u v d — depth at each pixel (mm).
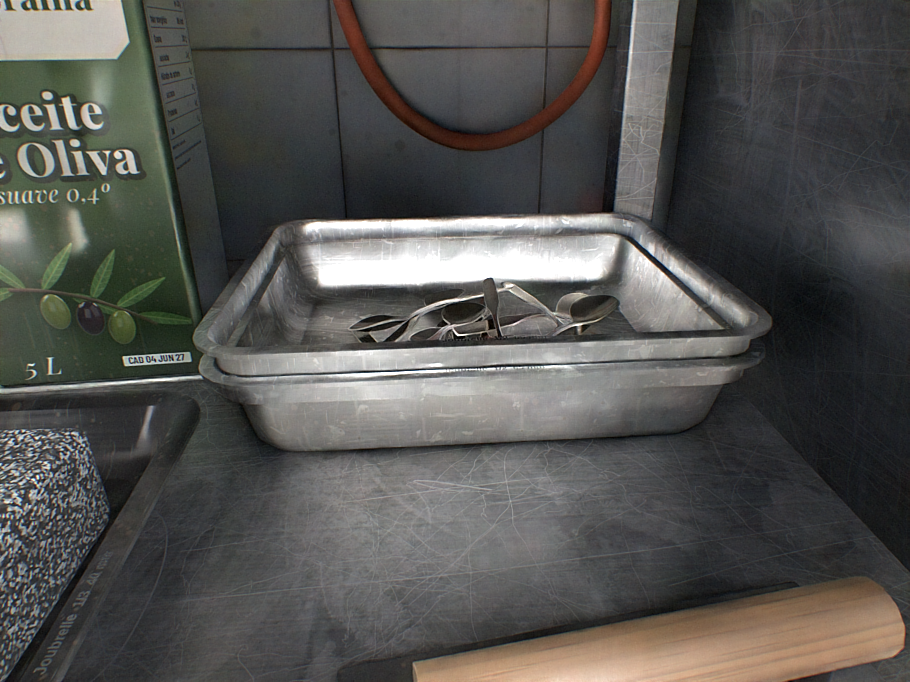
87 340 447
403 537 322
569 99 578
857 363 381
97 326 443
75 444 295
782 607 197
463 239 565
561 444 394
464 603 284
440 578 298
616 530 326
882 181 355
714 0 539
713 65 545
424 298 539
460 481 362
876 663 256
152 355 458
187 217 436
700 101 572
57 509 279
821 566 303
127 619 277
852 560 306
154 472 306
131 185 408
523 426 380
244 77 594
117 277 431
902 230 342
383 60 597
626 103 567
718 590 290
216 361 351
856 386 382
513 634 270
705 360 354
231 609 282
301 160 630
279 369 340
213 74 591
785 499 347
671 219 646
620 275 565
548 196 664
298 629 272
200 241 466
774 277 465
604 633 190
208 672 254
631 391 370
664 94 566
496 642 252
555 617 277
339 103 610
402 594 289
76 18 366
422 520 333
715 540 319
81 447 299
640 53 550
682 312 446
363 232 560
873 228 363
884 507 363
